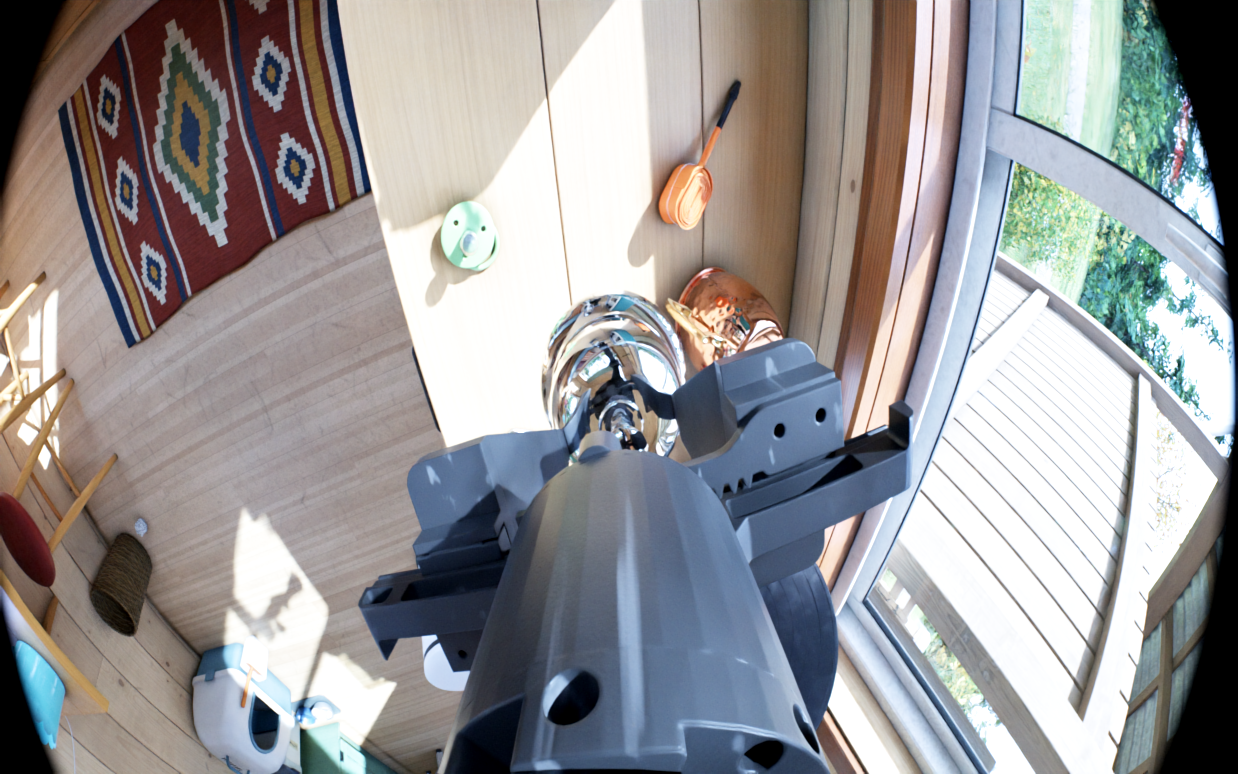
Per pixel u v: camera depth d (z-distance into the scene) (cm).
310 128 73.3
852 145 32.9
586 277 35.8
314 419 104.5
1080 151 15.5
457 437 37.4
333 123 75.5
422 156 26.0
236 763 99.8
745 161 36.8
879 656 56.2
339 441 111.1
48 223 32.9
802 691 35.3
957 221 29.9
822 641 38.4
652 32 28.1
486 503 11.3
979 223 29.9
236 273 77.4
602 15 26.2
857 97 30.3
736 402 9.7
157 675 83.0
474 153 27.5
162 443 79.6
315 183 79.4
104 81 33.6
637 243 36.3
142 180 52.0
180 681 95.9
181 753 79.6
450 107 25.3
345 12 19.0
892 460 8.8
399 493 128.4
